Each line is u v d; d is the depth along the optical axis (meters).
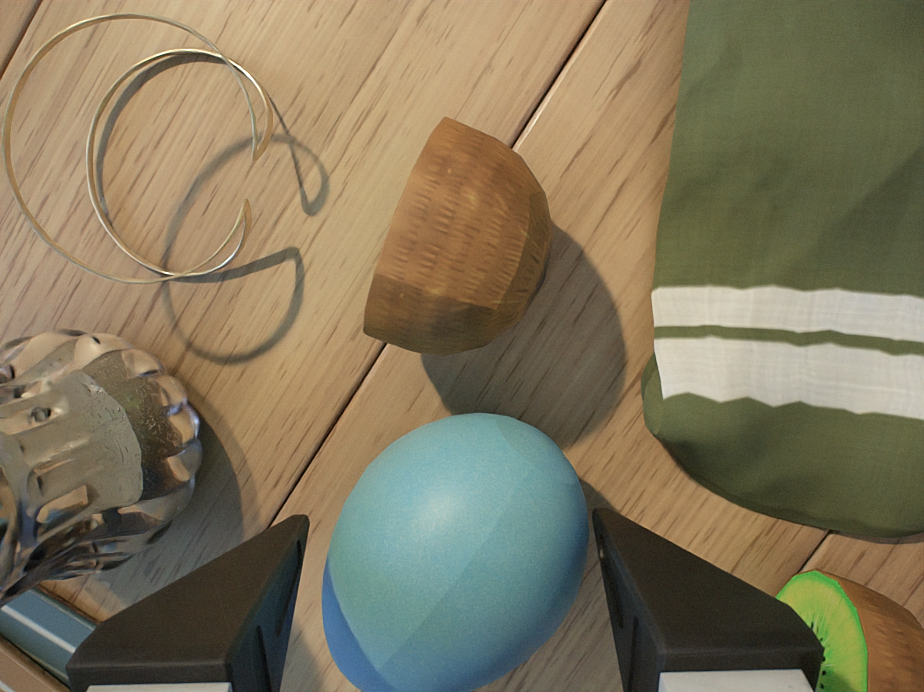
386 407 0.206
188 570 0.215
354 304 0.203
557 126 0.194
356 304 0.203
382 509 0.156
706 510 0.202
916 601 0.201
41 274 0.209
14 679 0.212
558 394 0.202
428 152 0.148
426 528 0.149
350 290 0.203
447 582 0.147
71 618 0.214
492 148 0.155
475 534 0.148
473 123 0.196
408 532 0.150
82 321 0.209
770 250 0.187
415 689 0.159
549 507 0.154
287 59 0.198
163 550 0.215
